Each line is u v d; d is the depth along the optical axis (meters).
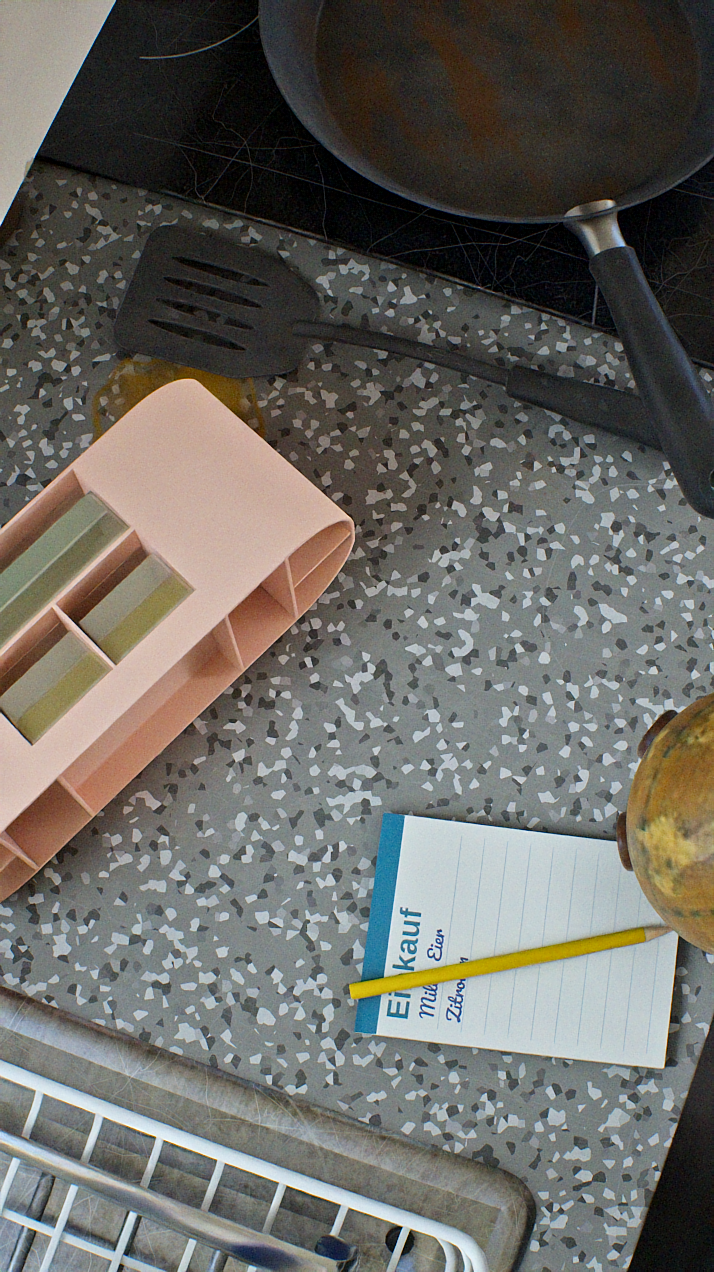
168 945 0.809
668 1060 0.793
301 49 0.914
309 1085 0.791
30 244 0.907
